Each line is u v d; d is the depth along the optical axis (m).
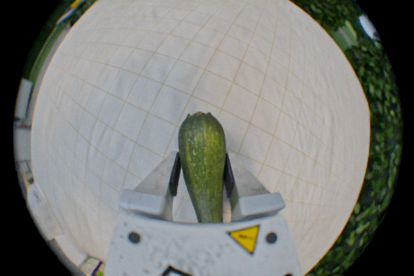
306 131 0.134
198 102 0.120
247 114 0.125
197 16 0.126
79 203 0.093
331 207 0.142
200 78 0.121
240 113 0.124
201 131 0.080
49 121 0.087
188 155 0.082
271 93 0.129
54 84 0.090
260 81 0.129
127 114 0.112
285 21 0.147
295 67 0.138
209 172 0.082
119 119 0.110
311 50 0.149
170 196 0.073
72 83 0.100
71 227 0.077
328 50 0.164
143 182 0.068
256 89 0.127
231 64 0.126
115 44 0.111
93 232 0.091
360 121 0.176
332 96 0.148
